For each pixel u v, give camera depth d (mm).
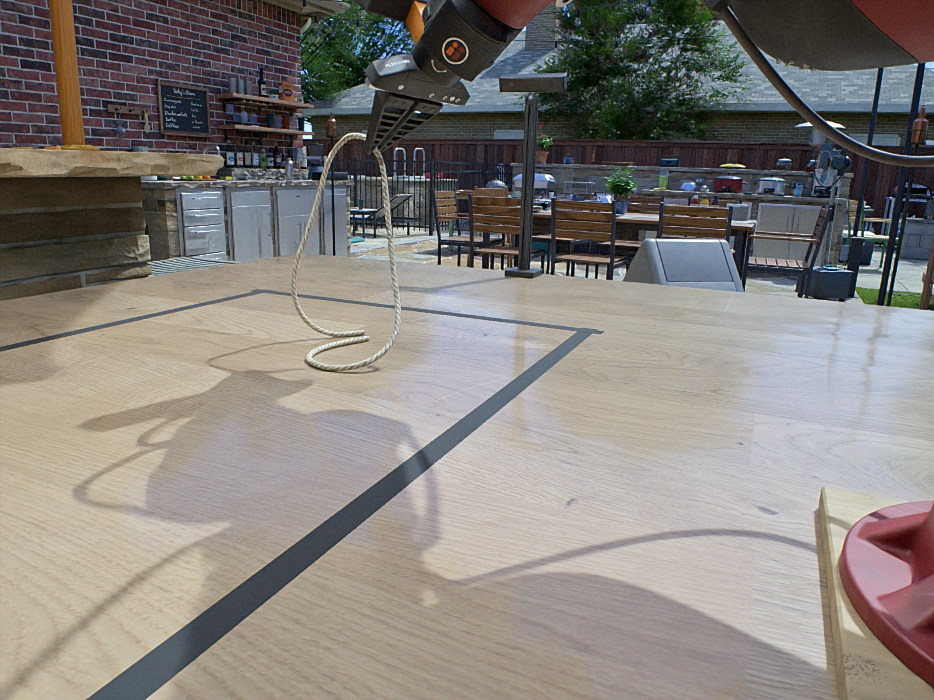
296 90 7453
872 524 339
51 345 739
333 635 290
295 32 7296
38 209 1685
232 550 352
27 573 324
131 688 254
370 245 9784
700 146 13540
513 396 610
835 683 266
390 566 343
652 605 316
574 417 562
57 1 1734
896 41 332
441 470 455
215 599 311
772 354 782
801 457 490
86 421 522
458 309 989
